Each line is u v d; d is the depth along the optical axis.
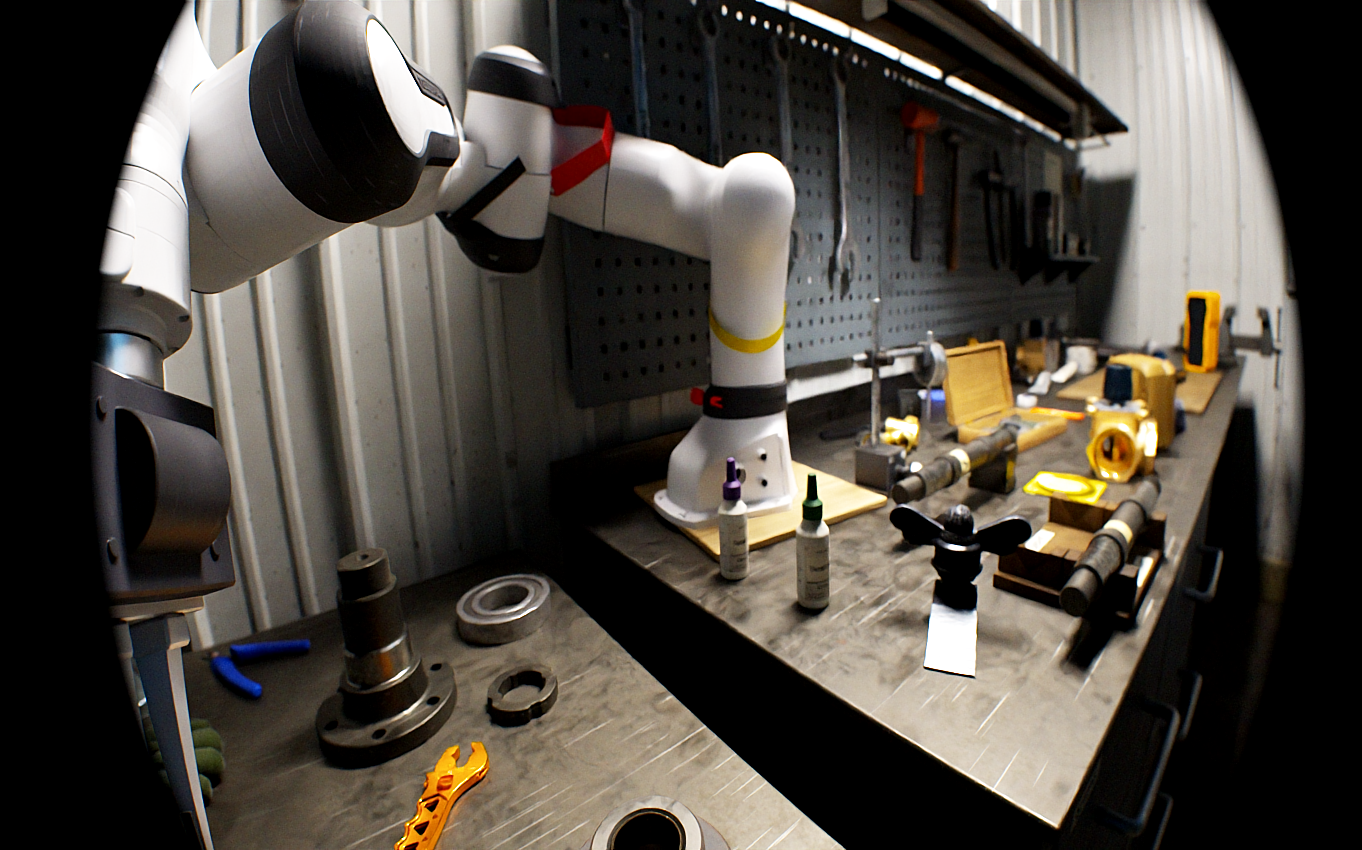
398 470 0.755
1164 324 2.259
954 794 0.362
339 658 0.565
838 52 1.173
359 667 0.442
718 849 0.329
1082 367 1.682
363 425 0.721
